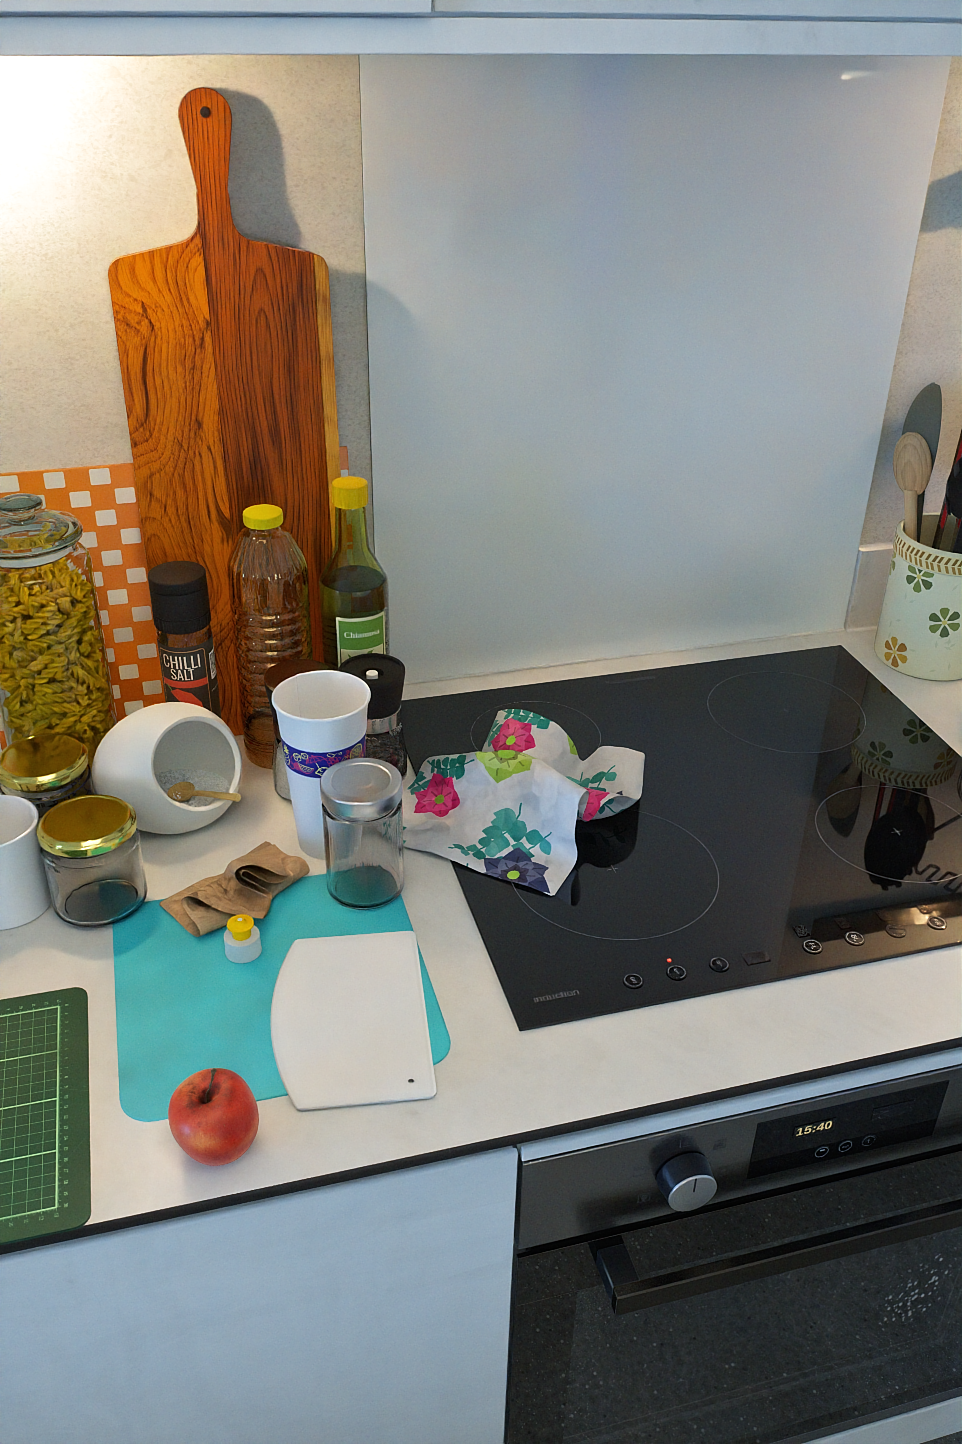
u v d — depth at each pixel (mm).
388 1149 911
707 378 1382
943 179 1342
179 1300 951
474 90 1163
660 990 1048
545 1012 1024
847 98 1261
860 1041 1009
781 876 1180
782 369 1401
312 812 1163
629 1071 978
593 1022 1022
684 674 1506
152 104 1104
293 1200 927
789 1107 1034
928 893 1163
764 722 1416
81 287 1167
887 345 1421
